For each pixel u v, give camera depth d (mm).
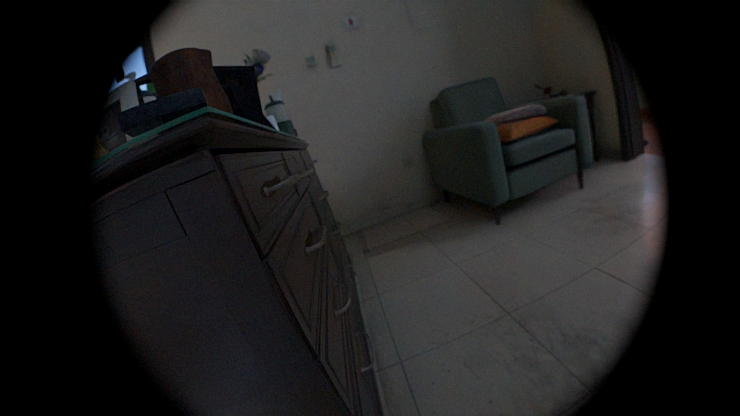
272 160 483
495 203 1345
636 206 1106
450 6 1856
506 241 1258
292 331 298
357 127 1938
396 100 1947
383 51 1850
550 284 883
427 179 2133
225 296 274
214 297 277
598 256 915
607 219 1114
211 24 1587
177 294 268
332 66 1788
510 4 1930
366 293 1218
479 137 1250
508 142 1406
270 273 286
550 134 1334
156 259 255
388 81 1905
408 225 1867
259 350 296
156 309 266
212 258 262
